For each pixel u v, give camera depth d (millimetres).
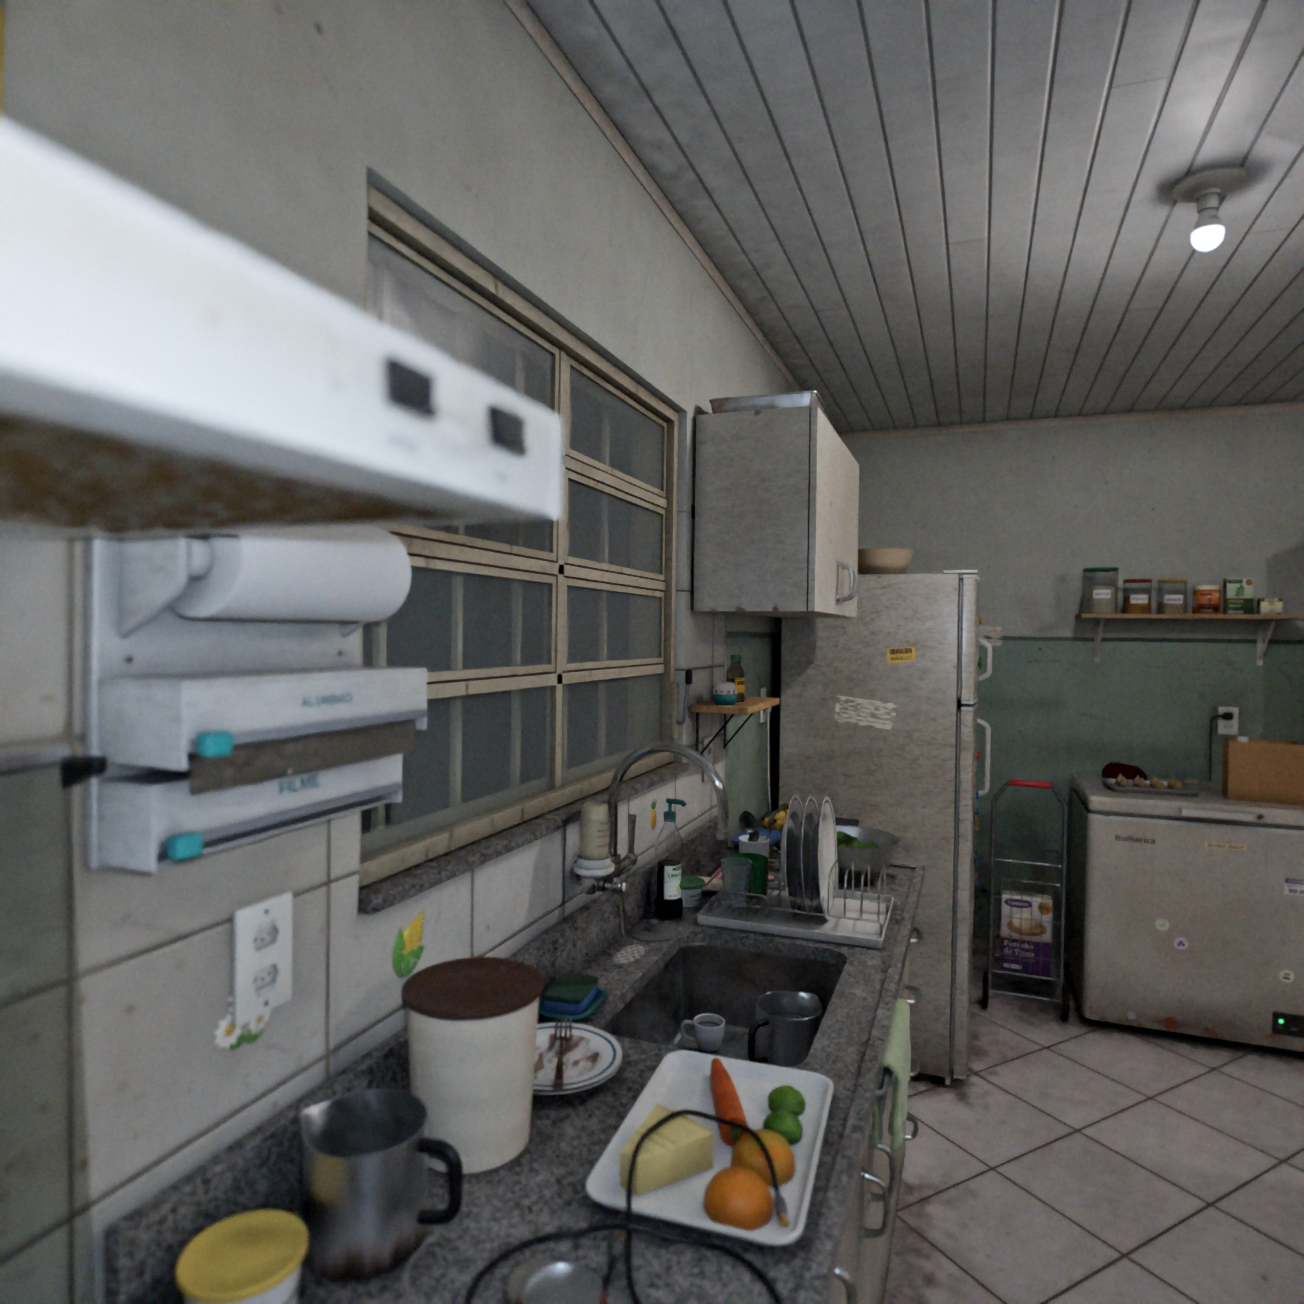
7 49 634
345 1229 784
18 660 652
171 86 765
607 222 1659
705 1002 1739
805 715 2939
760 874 1851
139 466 364
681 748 1493
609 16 1375
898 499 4105
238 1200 820
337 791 870
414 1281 790
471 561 1307
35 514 526
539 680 1516
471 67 1212
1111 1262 2006
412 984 1008
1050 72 1494
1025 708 3903
